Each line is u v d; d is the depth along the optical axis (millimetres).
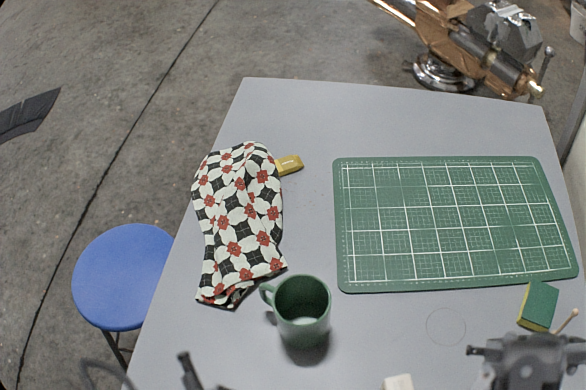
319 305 674
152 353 650
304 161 902
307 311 684
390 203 815
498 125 950
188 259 762
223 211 766
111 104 2291
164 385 615
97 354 1380
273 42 2586
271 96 1047
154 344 660
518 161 869
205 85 2334
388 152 907
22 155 2081
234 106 1030
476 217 783
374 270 726
